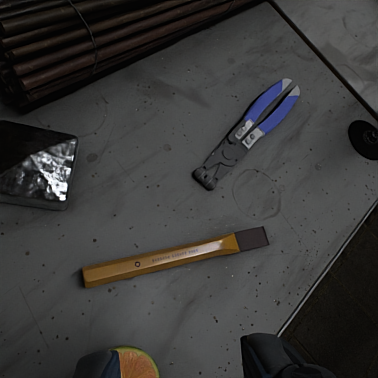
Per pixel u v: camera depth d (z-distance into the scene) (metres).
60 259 0.316
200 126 0.422
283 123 0.471
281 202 0.423
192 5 0.388
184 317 0.335
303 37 0.549
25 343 0.284
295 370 0.094
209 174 0.402
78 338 0.298
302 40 0.549
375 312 1.573
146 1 0.360
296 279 0.392
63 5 0.306
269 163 0.438
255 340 0.115
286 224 0.414
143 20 0.355
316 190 0.449
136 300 0.326
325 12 0.587
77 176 0.348
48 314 0.297
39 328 0.291
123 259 0.322
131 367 0.277
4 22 0.276
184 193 0.382
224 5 0.435
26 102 0.332
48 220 0.324
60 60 0.311
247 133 0.443
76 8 0.305
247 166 0.425
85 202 0.342
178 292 0.342
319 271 0.407
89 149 0.362
